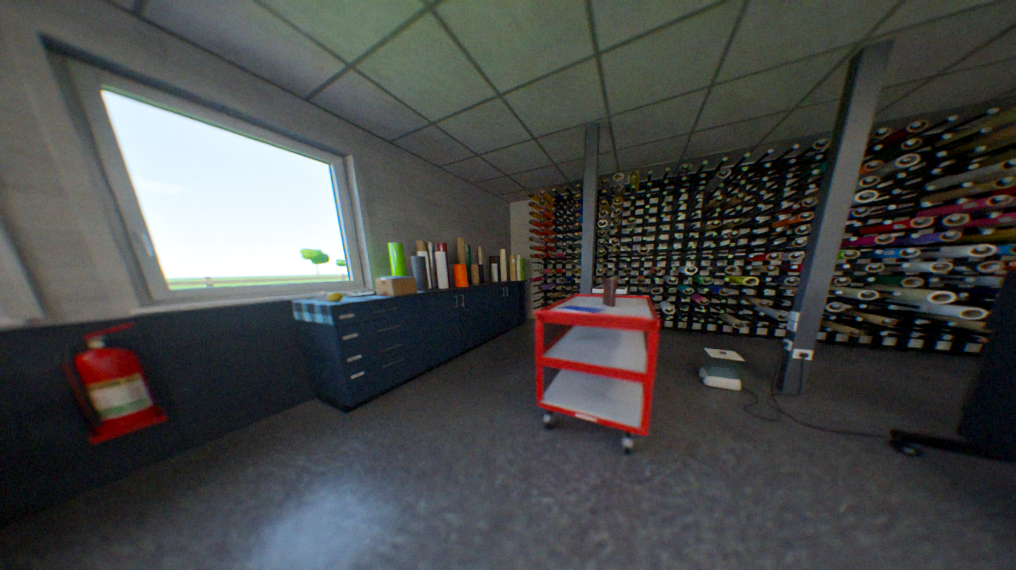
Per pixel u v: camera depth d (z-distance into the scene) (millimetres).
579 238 3154
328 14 1031
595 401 1306
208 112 1252
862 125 1282
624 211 3274
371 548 777
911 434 1099
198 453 1204
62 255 925
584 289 2156
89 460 1001
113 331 1027
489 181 3036
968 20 1111
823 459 1092
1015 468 1026
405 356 1807
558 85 1457
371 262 1994
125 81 1059
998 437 967
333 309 1349
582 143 2148
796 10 1052
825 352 2388
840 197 1366
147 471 1100
